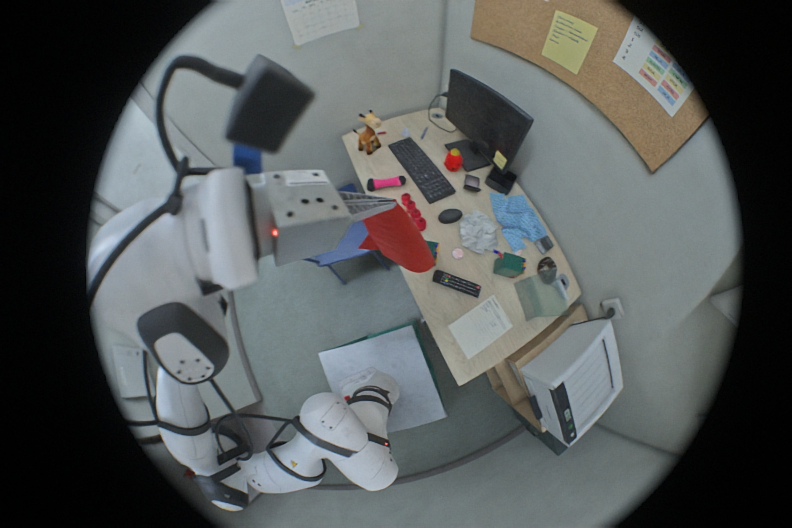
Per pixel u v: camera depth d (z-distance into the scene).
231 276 0.063
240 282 0.068
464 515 0.364
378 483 0.176
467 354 0.588
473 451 0.985
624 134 0.195
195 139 0.325
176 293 0.054
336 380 0.567
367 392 0.427
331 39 0.355
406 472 0.931
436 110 0.960
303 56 0.374
